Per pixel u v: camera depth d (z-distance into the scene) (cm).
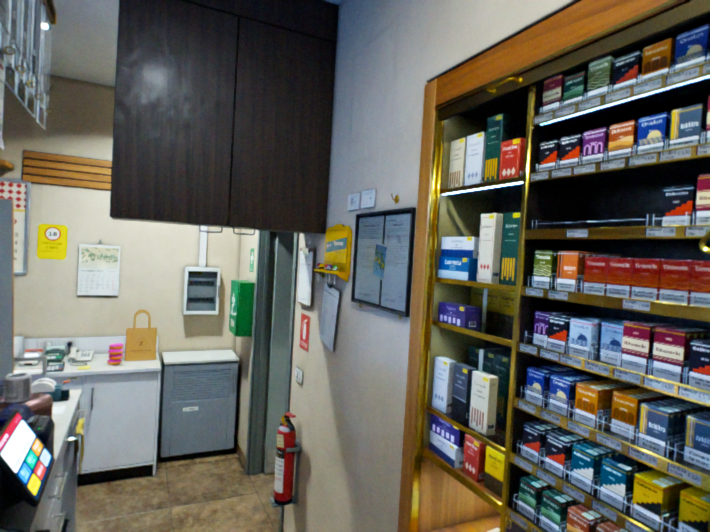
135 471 353.4
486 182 131.1
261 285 362.7
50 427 157.9
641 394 97.9
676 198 88.9
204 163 209.5
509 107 143.7
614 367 93.9
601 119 110.3
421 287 153.0
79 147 371.3
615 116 107.6
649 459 87.0
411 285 162.2
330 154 236.4
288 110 225.4
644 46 99.6
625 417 96.2
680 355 85.0
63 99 365.1
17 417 139.3
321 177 234.5
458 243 145.1
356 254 201.9
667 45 89.6
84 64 334.4
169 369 374.4
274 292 363.4
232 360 395.6
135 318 364.8
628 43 91.6
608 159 99.8
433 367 155.1
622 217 118.2
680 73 84.9
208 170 210.4
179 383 378.5
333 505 214.6
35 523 131.7
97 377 334.6
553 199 121.6
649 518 88.8
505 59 122.1
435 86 150.6
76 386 329.1
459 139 148.3
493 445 124.3
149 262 397.8
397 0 179.8
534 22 116.2
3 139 349.6
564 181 116.0
